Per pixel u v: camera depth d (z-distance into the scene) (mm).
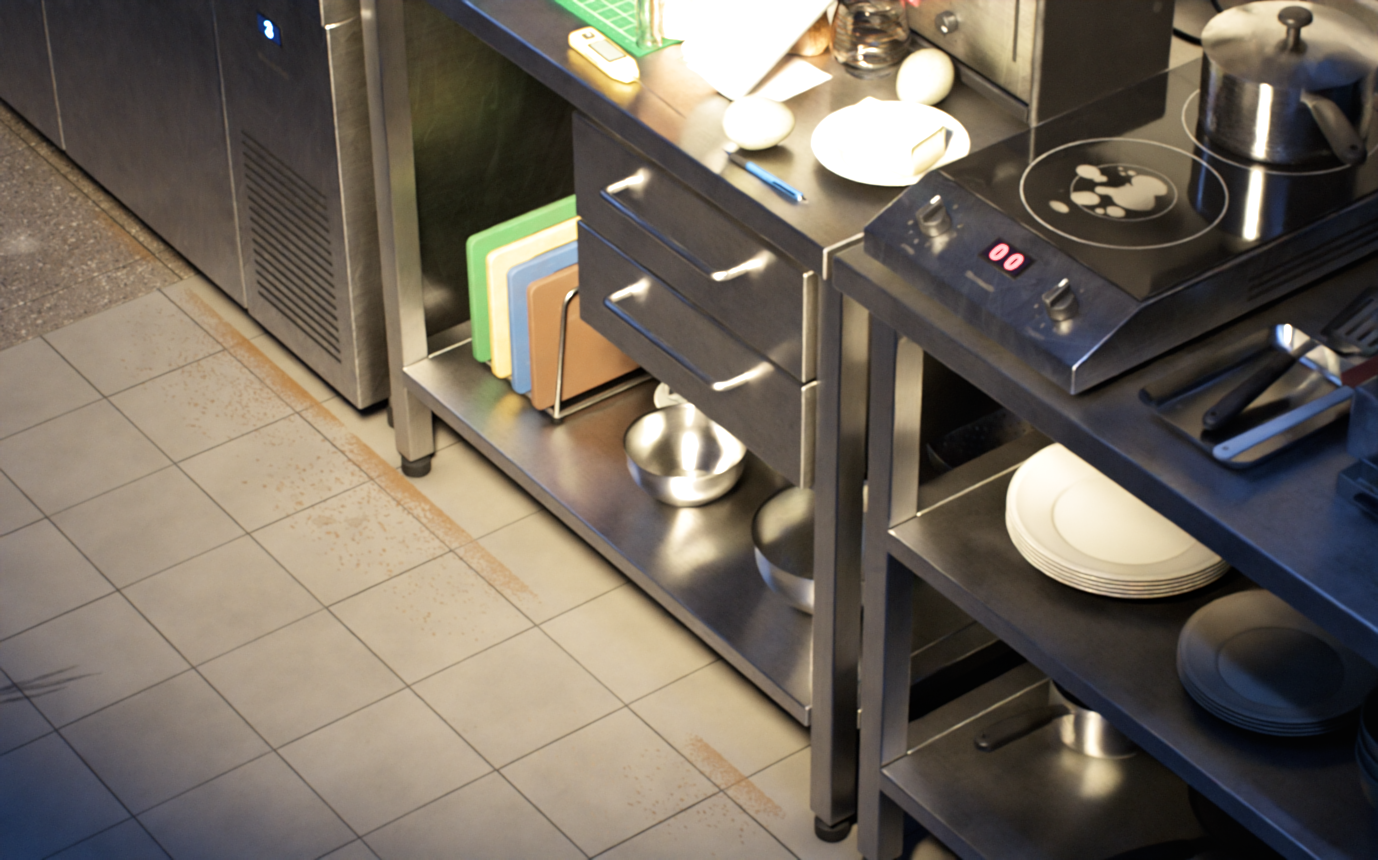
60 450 4615
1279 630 3380
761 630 3972
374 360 4486
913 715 4142
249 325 4860
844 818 3956
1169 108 3439
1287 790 3218
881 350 3440
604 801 4021
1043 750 3792
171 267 4988
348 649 4258
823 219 3429
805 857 3938
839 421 3565
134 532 4462
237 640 4276
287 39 4258
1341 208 3286
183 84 4584
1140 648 3394
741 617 3992
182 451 4610
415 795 4033
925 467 4232
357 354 4461
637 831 3977
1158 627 3420
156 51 4618
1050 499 3547
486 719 4145
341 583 4368
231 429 4650
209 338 4834
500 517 4480
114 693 4193
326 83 4212
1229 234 3243
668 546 4105
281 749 4104
